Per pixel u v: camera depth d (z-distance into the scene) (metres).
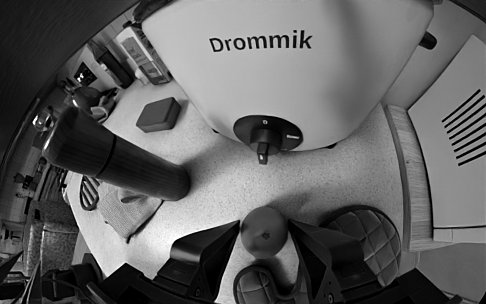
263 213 0.107
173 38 0.062
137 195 0.142
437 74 0.111
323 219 0.120
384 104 0.293
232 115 0.116
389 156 0.124
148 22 0.058
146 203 0.167
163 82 0.349
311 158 0.158
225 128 0.149
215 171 0.182
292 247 0.115
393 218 0.088
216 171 0.181
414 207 0.133
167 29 0.057
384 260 0.058
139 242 0.149
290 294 0.078
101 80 0.459
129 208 0.151
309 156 0.160
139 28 0.206
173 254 0.053
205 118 0.162
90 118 0.064
